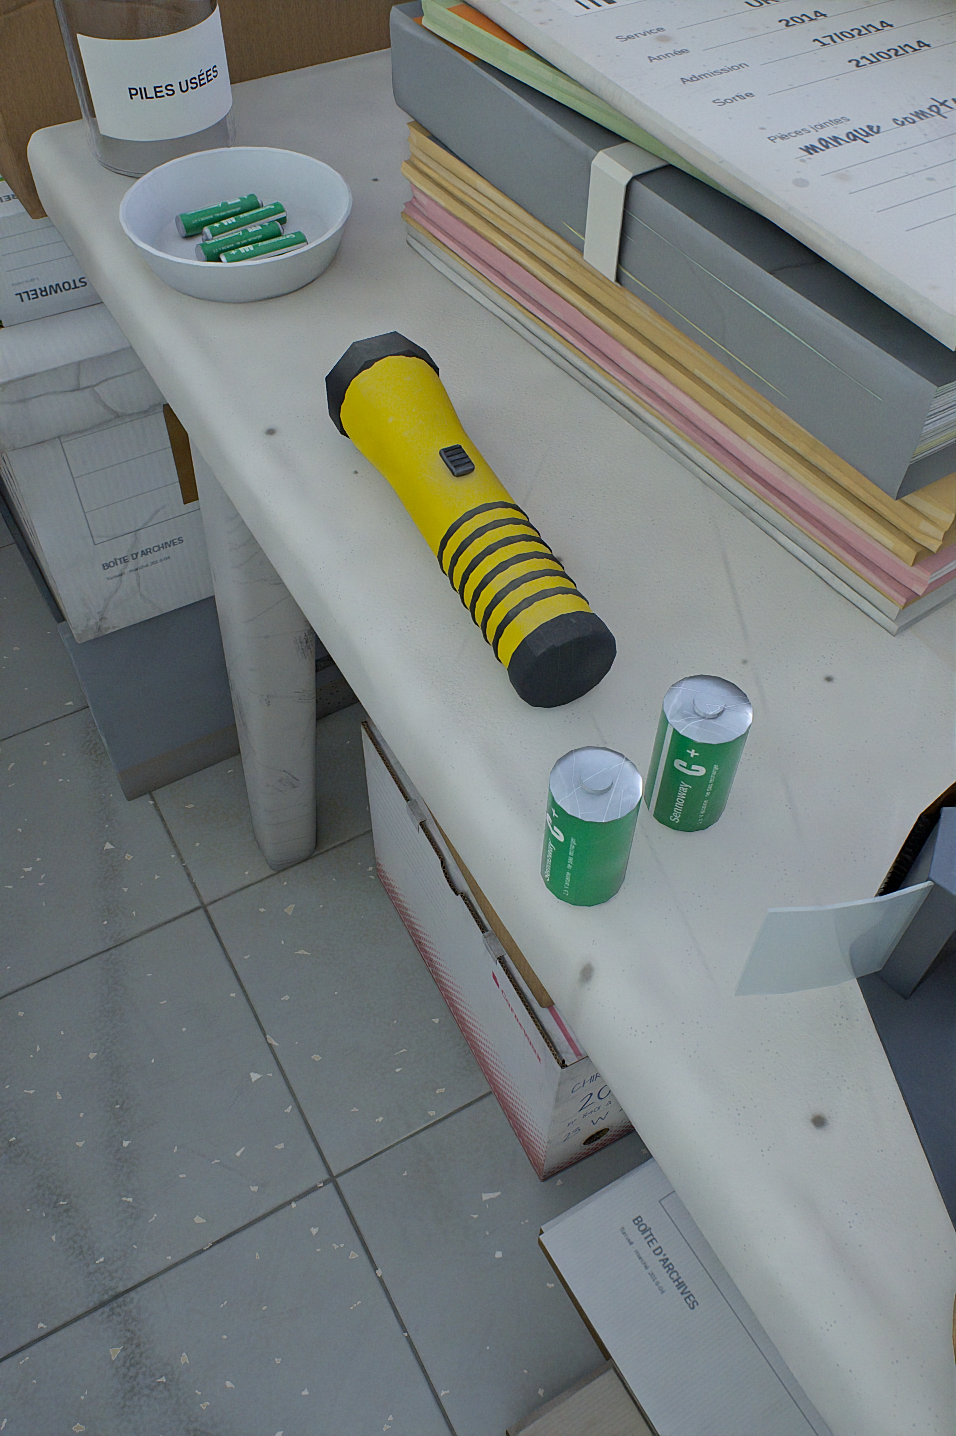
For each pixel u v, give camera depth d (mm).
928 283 338
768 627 426
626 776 326
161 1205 995
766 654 418
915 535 394
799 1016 334
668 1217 936
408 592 436
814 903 357
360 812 1240
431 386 450
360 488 472
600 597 435
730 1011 335
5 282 835
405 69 517
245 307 549
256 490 480
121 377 859
